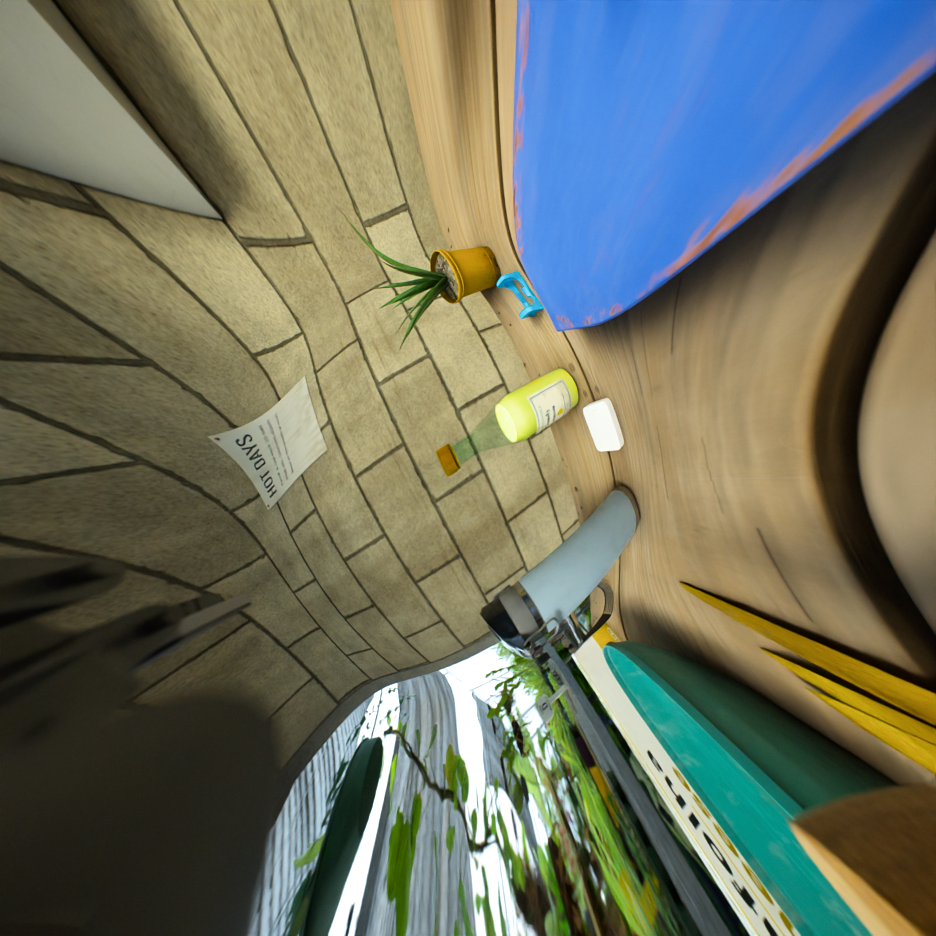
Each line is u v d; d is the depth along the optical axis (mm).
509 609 221
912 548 136
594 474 336
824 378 121
